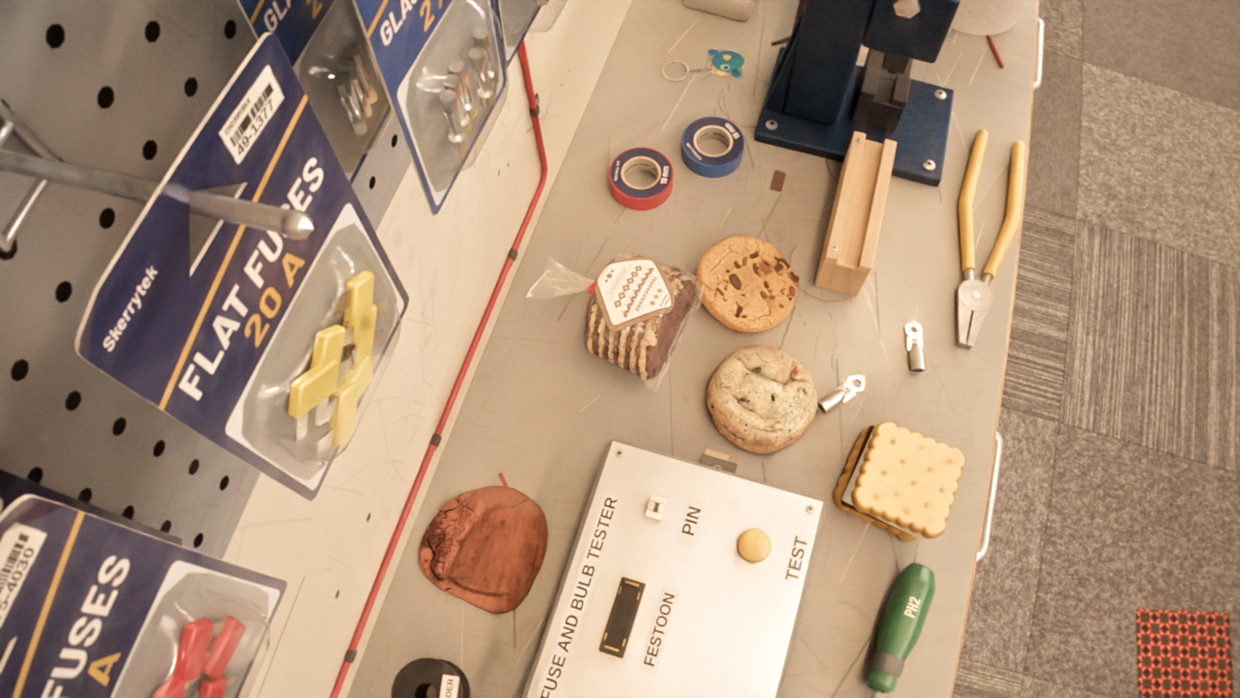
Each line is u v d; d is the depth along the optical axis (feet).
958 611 1.996
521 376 2.288
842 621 1.999
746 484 1.954
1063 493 4.899
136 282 0.469
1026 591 4.668
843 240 2.256
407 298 0.897
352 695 1.954
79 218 0.690
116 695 0.540
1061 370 5.230
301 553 1.523
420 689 1.895
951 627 1.981
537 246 2.454
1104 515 4.831
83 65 0.643
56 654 0.465
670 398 2.250
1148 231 5.646
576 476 2.170
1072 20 6.499
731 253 2.347
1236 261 5.531
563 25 2.193
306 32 0.776
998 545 4.787
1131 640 4.515
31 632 0.438
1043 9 6.550
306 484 0.791
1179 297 5.423
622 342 2.057
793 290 2.328
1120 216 5.701
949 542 2.068
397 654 1.993
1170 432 5.029
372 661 1.987
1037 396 5.163
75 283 0.706
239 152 0.529
